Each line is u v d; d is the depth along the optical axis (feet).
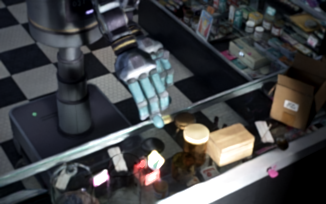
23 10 14.643
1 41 13.471
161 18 13.243
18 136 9.911
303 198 7.396
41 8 7.792
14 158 10.464
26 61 12.883
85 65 12.873
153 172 5.882
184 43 12.711
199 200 5.834
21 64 12.783
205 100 7.060
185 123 6.550
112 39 5.865
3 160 10.411
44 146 9.422
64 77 8.951
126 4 6.730
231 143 6.094
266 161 6.266
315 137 6.618
